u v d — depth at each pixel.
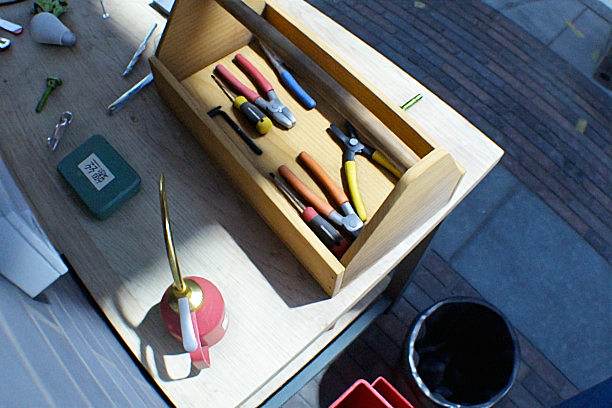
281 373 1.203
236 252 0.663
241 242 0.670
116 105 0.769
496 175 1.682
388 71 0.822
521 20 2.101
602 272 1.509
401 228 0.607
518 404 1.309
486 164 0.738
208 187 0.709
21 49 0.851
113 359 0.464
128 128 0.757
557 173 1.695
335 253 0.634
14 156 0.731
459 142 0.756
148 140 0.746
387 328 1.425
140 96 0.788
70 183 0.673
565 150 1.746
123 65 0.823
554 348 1.388
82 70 0.819
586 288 1.482
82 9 0.902
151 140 0.746
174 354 0.595
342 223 0.659
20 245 0.267
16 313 0.247
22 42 0.861
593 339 1.398
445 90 1.862
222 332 0.590
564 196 1.649
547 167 1.706
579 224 1.595
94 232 0.671
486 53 1.976
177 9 0.669
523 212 1.614
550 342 1.398
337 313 0.626
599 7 2.220
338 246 0.632
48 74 0.816
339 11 2.067
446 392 1.285
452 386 1.323
